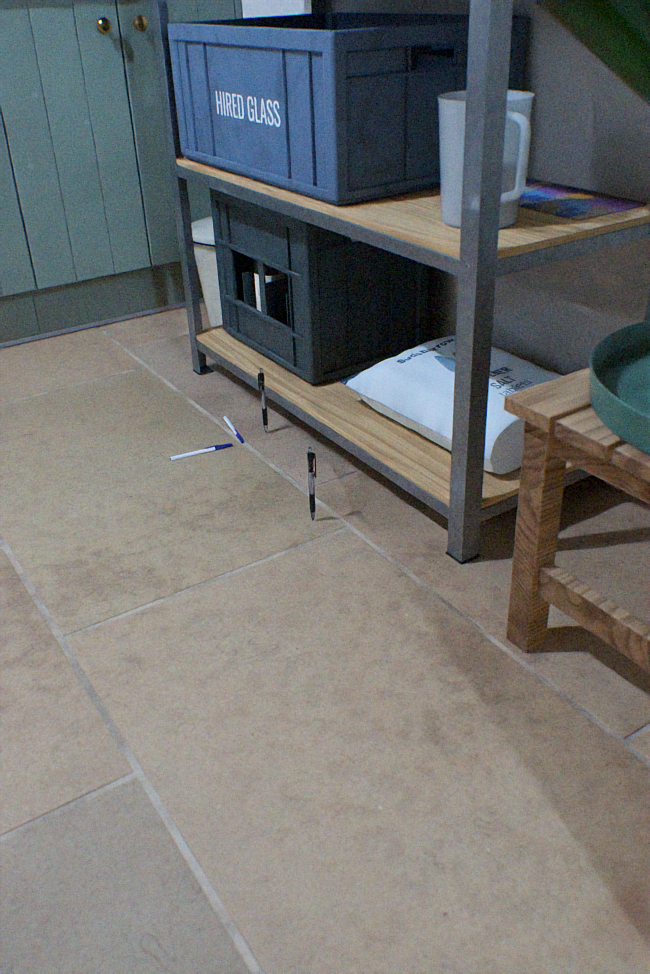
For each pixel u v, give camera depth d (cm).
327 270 169.7
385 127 142.4
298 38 137.4
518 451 144.9
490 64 105.2
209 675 121.0
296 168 150.6
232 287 196.0
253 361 192.6
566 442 104.2
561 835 96.8
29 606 135.9
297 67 141.3
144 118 223.5
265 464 172.8
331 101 135.0
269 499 161.2
